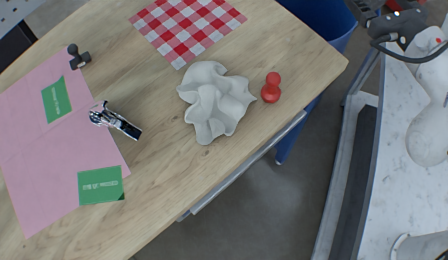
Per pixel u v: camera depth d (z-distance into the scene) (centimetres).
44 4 188.7
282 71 69.1
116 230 57.1
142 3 78.0
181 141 63.6
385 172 77.7
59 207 58.6
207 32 73.4
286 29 73.4
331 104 154.0
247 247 130.1
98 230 57.0
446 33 69.6
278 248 129.4
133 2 78.3
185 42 72.5
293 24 74.0
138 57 71.4
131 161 62.2
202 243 131.1
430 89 33.9
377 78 159.2
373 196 75.5
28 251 54.8
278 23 74.2
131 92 68.0
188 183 60.4
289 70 69.1
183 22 74.8
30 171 61.5
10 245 55.0
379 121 85.7
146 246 130.7
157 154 62.7
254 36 72.8
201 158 62.2
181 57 70.9
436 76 32.3
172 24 74.7
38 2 63.8
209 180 60.6
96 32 75.0
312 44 71.7
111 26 75.4
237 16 75.1
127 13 76.9
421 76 35.1
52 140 64.2
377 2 148.4
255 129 64.2
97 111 58.2
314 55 70.6
